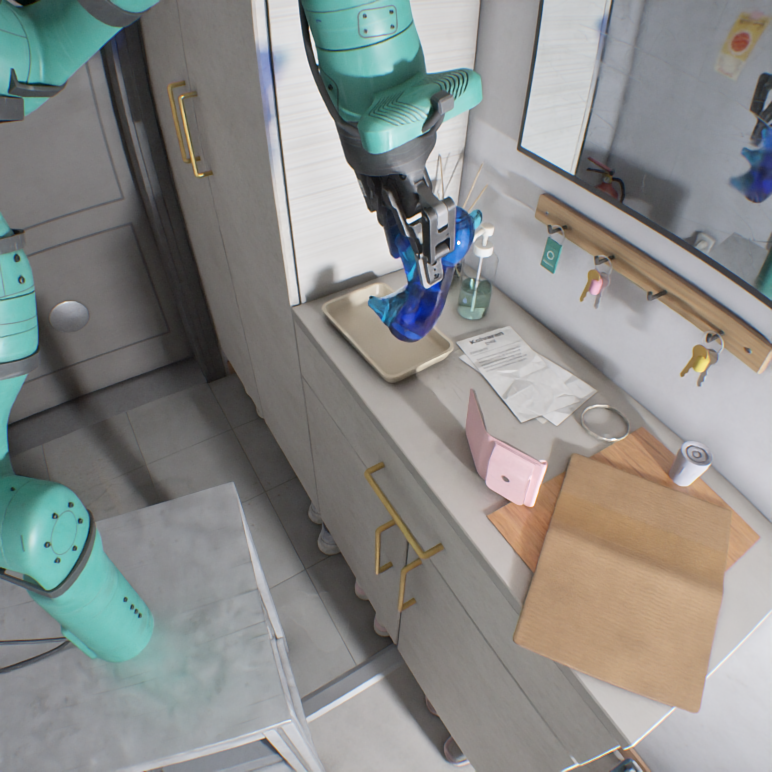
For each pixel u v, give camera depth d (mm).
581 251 811
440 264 491
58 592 514
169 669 687
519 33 744
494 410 807
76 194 1553
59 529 498
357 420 889
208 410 1982
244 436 1901
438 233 432
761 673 766
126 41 1222
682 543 654
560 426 787
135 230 1721
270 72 702
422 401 819
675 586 611
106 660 687
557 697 621
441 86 348
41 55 395
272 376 1368
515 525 677
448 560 765
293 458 1549
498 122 857
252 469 1807
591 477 721
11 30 373
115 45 1213
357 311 962
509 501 702
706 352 651
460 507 695
